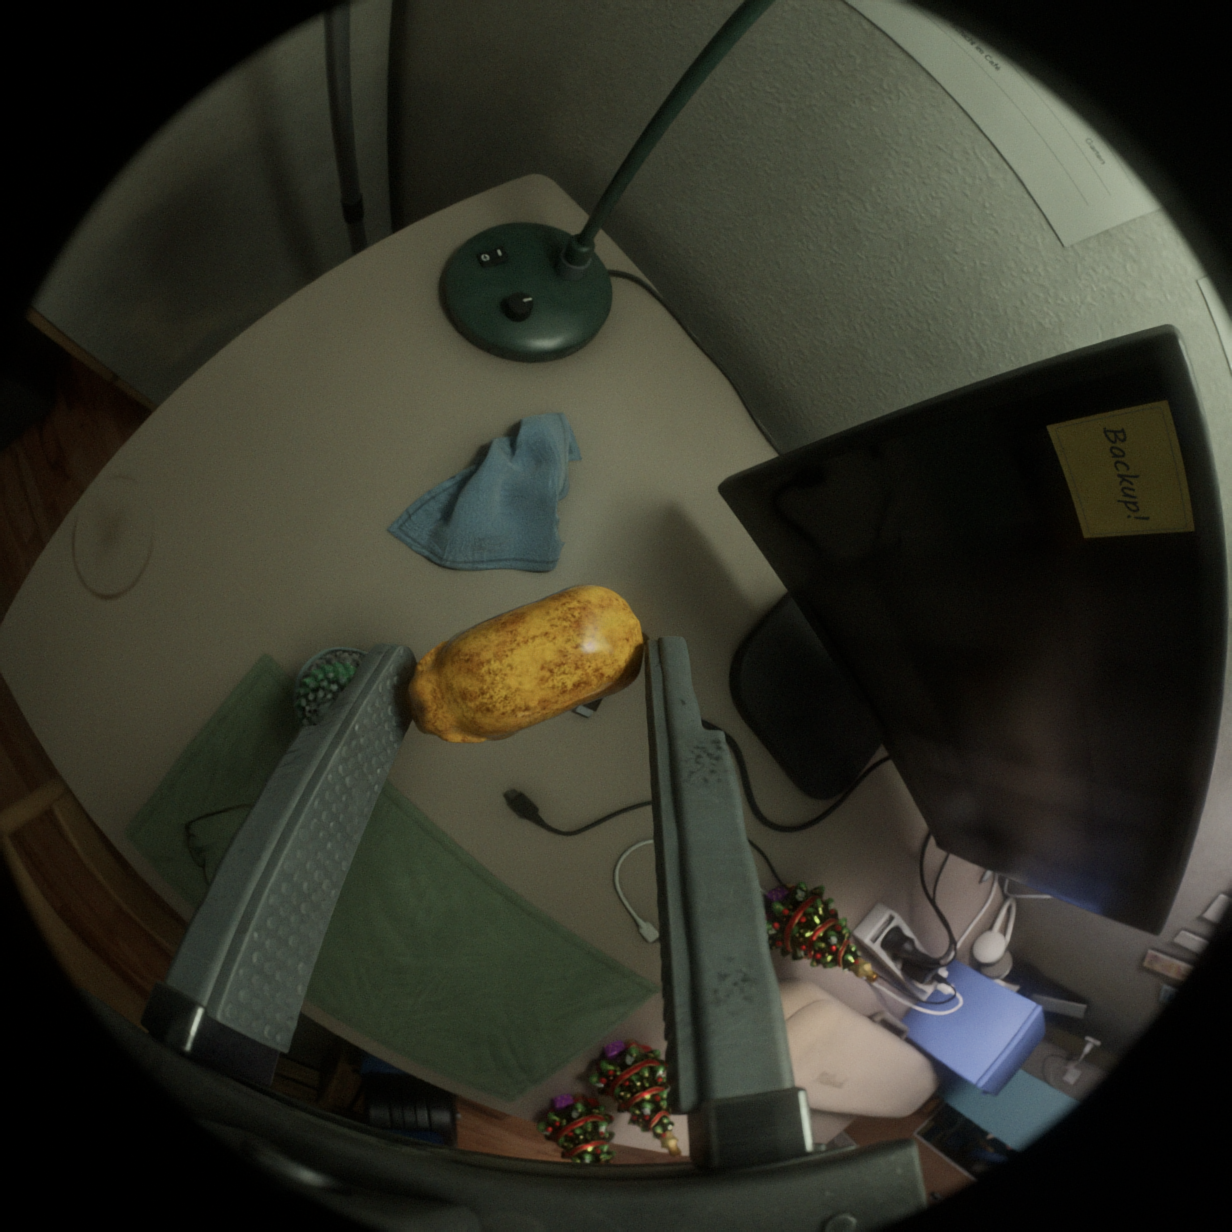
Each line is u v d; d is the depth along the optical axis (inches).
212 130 9.13
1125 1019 20.25
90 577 9.32
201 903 2.36
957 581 8.36
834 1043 15.07
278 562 11.91
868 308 11.73
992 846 13.52
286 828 3.14
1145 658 5.25
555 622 5.07
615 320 15.32
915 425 6.92
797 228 11.24
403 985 12.91
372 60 11.60
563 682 5.00
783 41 6.21
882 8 3.91
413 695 4.86
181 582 10.73
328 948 12.07
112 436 27.98
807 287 12.73
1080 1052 36.13
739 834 3.22
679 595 16.27
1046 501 5.68
